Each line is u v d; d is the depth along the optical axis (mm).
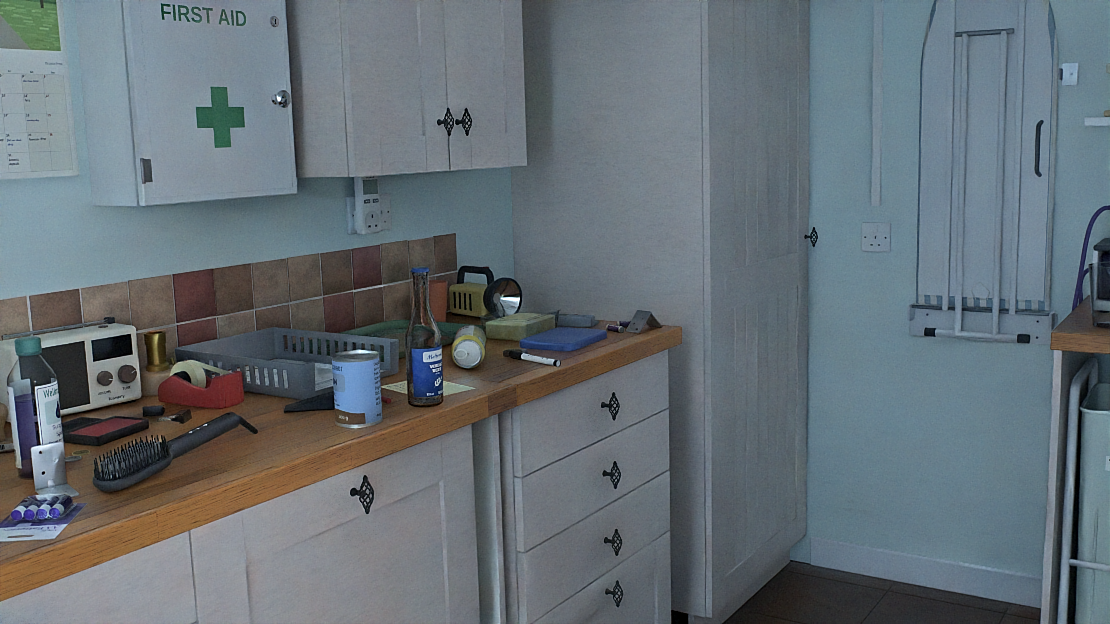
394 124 2246
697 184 2707
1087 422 2506
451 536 1859
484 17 2476
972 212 3004
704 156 2687
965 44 2913
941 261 3070
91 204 1944
